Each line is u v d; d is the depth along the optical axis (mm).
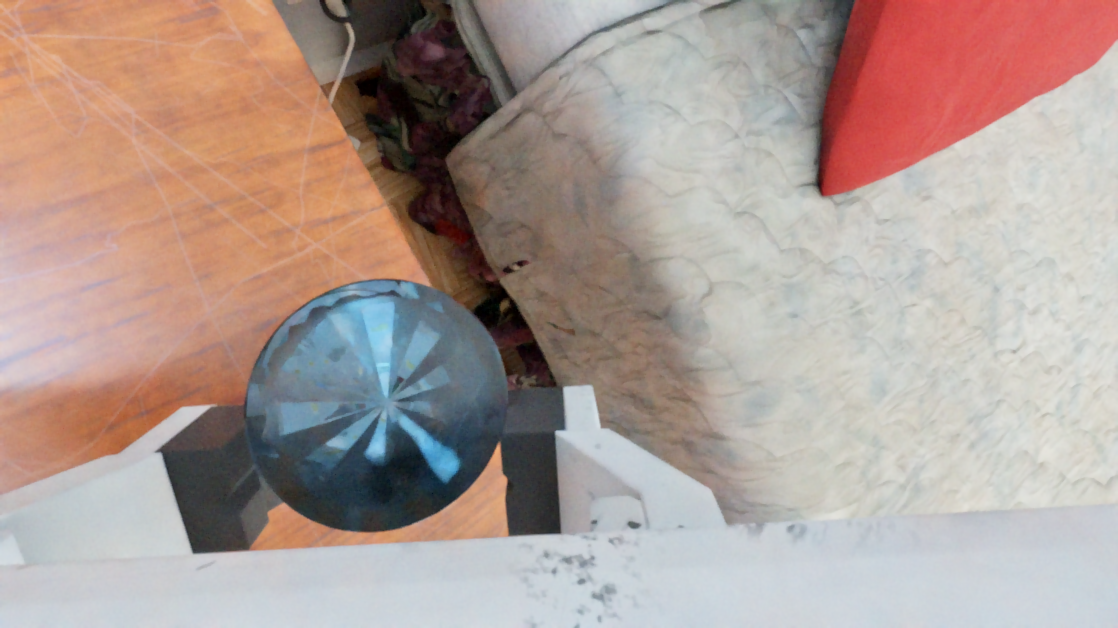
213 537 82
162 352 136
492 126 601
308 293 151
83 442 129
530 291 704
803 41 580
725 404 560
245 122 145
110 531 72
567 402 86
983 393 708
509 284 731
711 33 524
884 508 616
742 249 528
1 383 123
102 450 130
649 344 593
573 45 492
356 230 156
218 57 142
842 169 543
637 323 591
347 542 154
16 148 125
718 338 537
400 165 873
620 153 505
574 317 667
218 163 142
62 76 128
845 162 537
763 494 583
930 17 442
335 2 592
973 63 480
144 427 134
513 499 81
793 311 560
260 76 146
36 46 127
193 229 139
